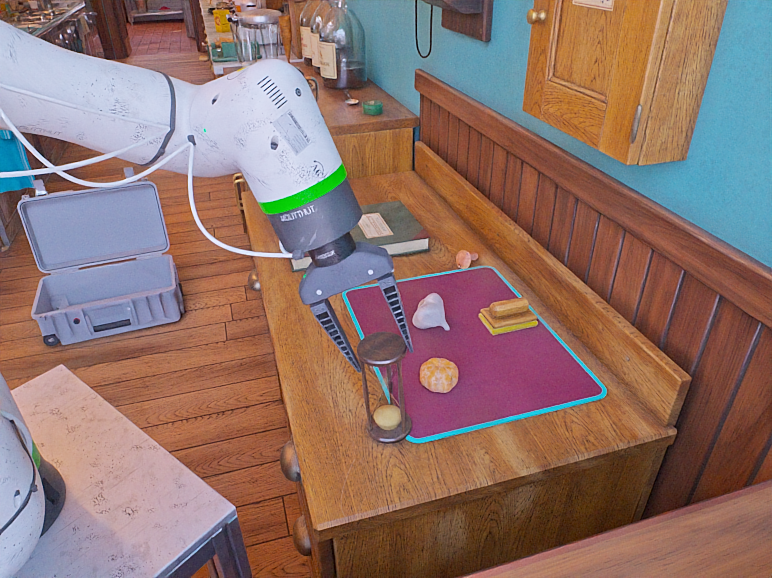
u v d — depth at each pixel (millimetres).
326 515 696
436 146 1582
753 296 647
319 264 655
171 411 1946
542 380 893
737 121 654
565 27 801
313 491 726
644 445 795
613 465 817
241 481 1691
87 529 678
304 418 836
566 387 878
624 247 881
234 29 3343
